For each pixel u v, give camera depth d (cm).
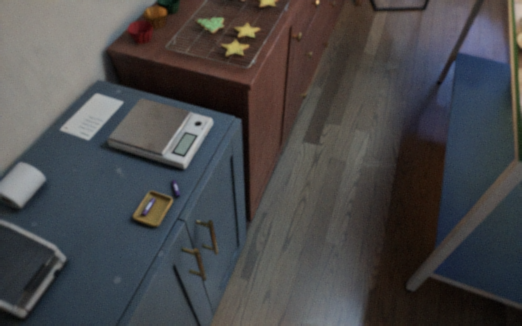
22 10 82.7
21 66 86.3
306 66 189.7
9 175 79.8
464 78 202.3
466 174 161.7
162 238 78.2
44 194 84.4
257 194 163.1
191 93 112.3
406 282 154.6
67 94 102.3
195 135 92.5
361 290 152.1
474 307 148.8
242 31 110.6
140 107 97.3
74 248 76.4
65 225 79.6
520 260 137.5
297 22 140.2
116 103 103.1
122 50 108.4
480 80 201.5
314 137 203.8
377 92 227.8
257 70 103.9
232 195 117.2
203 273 90.6
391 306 148.4
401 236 167.7
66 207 82.4
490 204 99.1
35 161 90.1
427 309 148.0
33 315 68.2
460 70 206.5
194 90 110.8
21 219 80.3
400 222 172.1
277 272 156.2
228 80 101.6
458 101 190.7
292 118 192.9
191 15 120.7
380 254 162.1
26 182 80.1
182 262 86.8
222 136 96.3
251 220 162.1
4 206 82.2
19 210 81.7
